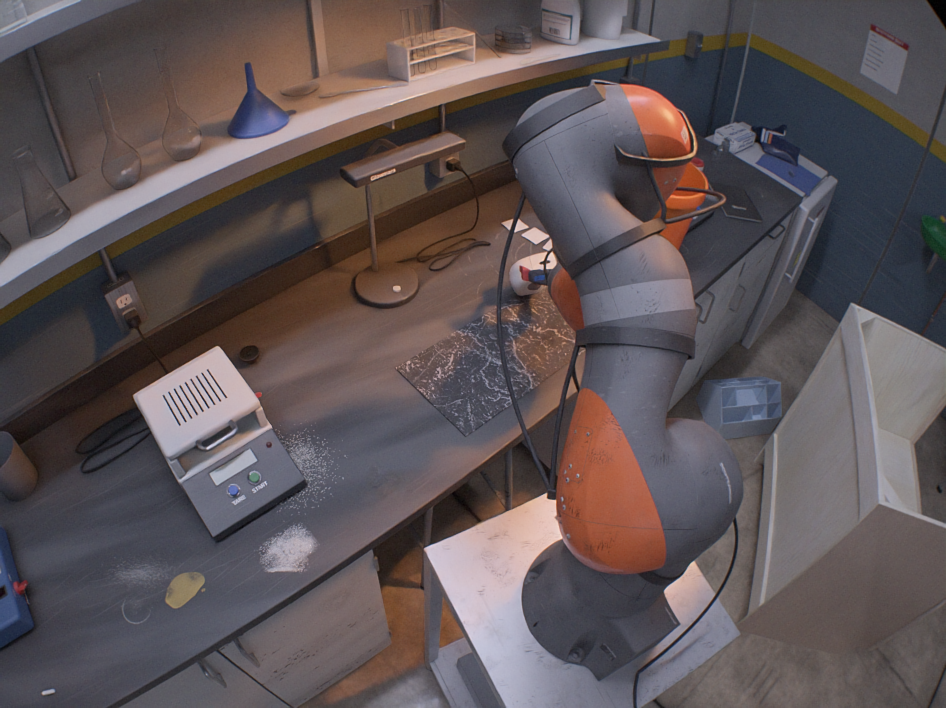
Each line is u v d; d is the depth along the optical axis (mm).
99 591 954
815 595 1306
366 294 1397
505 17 1317
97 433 1194
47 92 782
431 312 1375
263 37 1002
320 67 1113
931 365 1310
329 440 1158
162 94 954
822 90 1961
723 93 2313
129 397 1257
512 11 1315
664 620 725
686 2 1700
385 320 1365
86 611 926
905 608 1141
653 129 554
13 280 714
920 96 1482
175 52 913
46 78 781
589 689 805
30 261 755
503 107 1537
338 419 1190
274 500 1049
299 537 1024
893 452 1521
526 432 694
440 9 1166
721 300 1722
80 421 1218
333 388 1242
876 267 2170
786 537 1509
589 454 585
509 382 717
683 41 1849
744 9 1971
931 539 931
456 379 1237
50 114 809
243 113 917
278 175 1250
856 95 1804
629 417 565
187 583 968
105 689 830
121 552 1008
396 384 1240
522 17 1348
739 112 2470
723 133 2016
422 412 1190
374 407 1204
